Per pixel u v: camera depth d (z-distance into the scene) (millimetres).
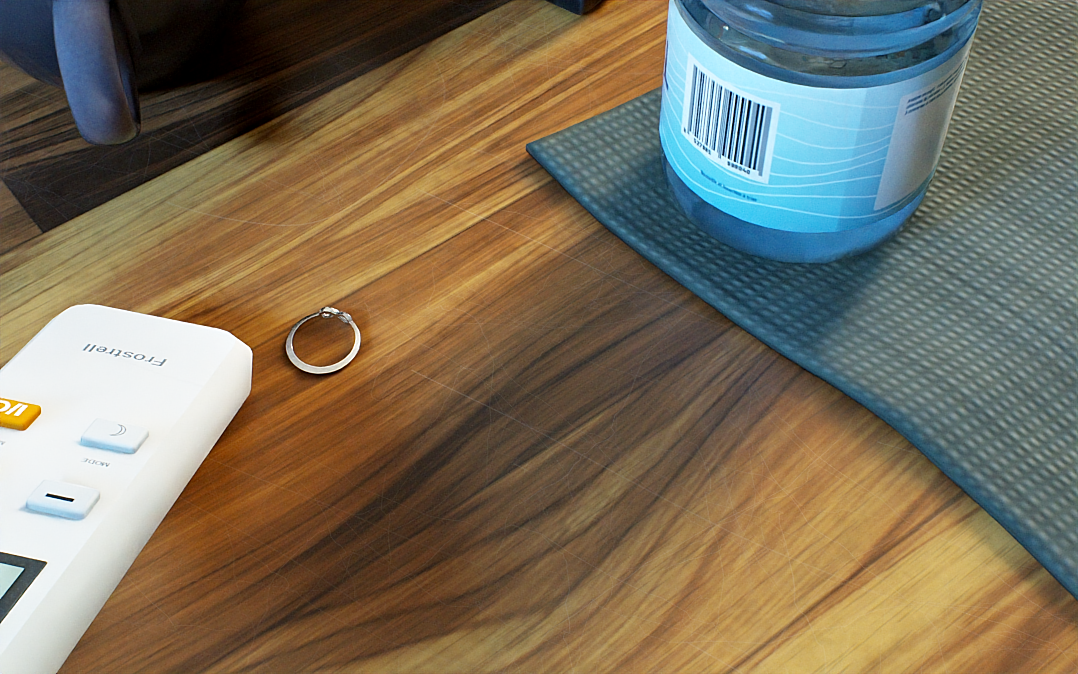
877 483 371
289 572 357
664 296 411
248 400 390
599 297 411
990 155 441
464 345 401
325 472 375
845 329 399
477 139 452
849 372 388
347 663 342
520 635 346
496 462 377
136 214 433
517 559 359
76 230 430
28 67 438
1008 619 347
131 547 316
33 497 307
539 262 420
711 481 372
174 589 355
